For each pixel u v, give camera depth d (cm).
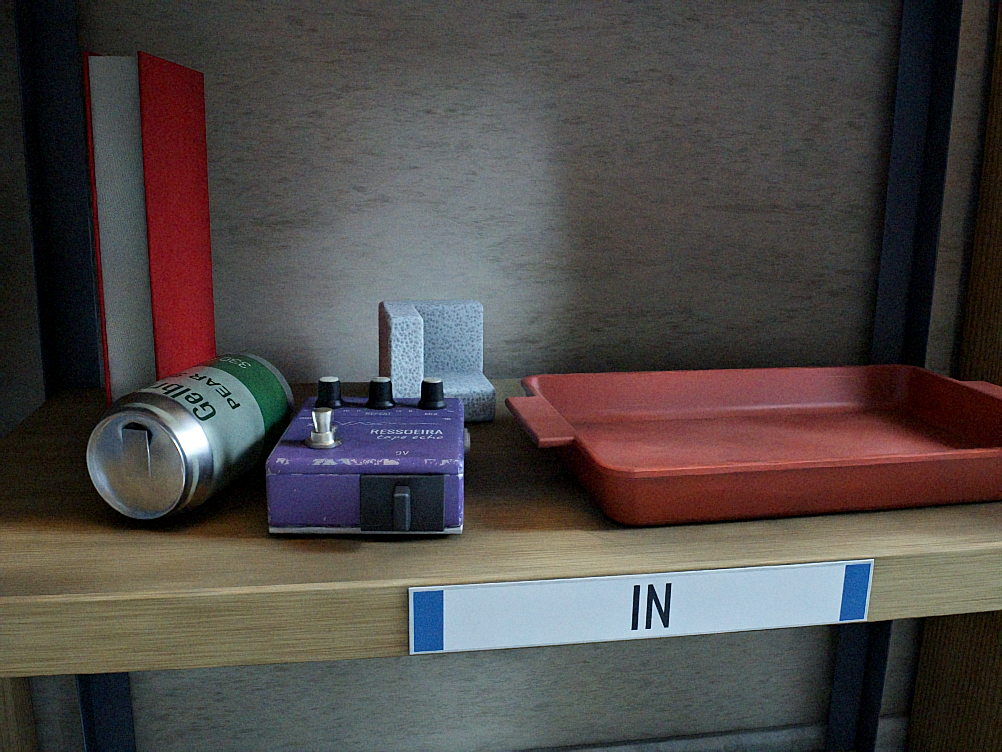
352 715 86.0
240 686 83.6
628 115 77.7
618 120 77.6
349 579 41.2
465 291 78.8
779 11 77.7
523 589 41.8
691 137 78.9
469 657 86.5
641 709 90.8
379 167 75.4
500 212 77.8
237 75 72.1
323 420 45.9
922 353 81.4
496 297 79.4
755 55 78.2
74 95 68.5
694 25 76.9
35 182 67.9
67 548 43.6
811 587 44.2
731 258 81.9
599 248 79.8
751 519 48.8
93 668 39.6
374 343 78.6
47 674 39.3
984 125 83.0
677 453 58.3
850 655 90.8
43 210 69.7
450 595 41.3
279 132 73.6
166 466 45.1
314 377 78.4
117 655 39.6
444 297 78.6
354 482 44.7
